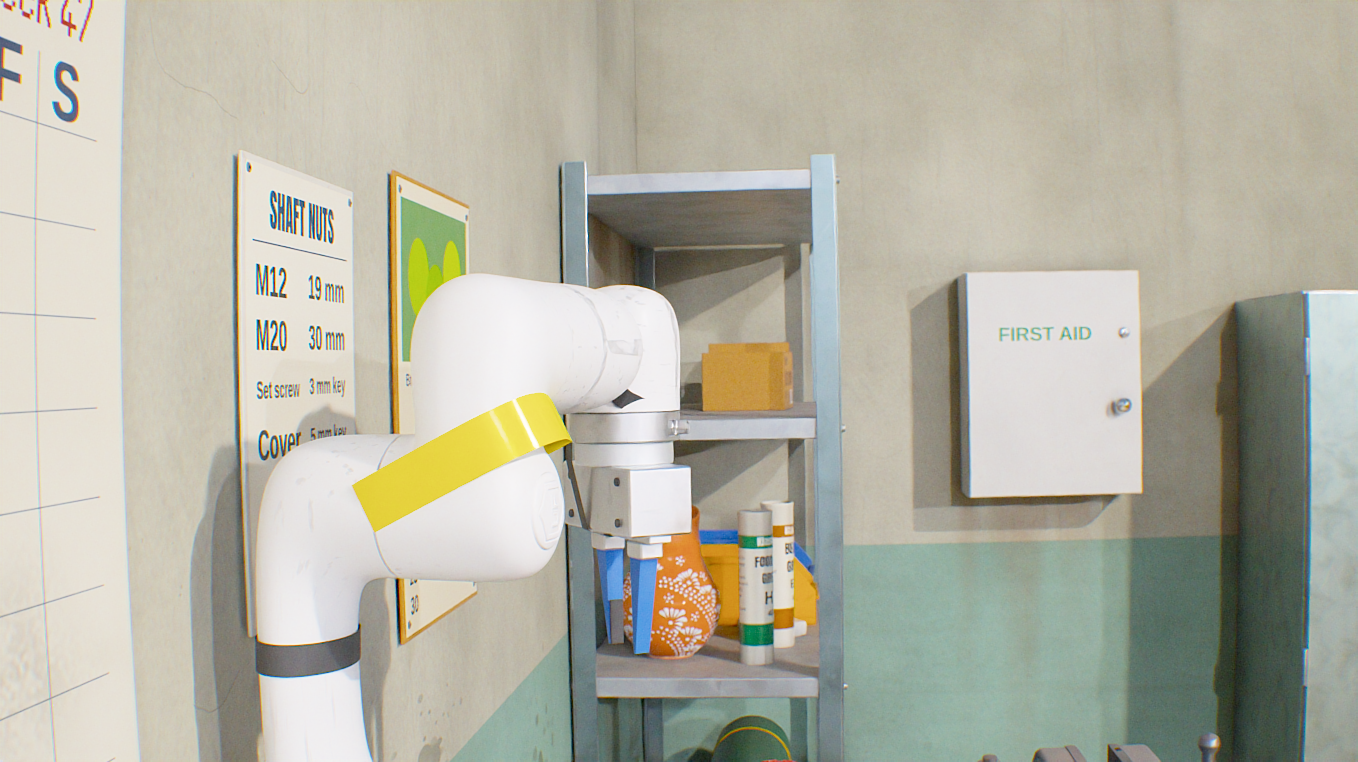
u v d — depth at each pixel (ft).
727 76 9.654
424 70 4.198
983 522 9.502
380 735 3.618
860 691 9.583
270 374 2.870
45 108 1.945
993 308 9.001
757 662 6.776
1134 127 9.392
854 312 9.580
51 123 1.964
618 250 8.685
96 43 2.097
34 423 1.915
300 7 3.109
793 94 9.612
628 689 6.538
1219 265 9.340
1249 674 8.978
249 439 2.748
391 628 3.763
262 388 2.824
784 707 9.633
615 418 2.998
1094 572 9.430
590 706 6.541
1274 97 9.295
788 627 7.206
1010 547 9.485
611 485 3.007
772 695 6.475
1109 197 9.411
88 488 2.072
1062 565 9.451
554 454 6.343
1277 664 8.403
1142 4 9.380
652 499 2.956
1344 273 9.254
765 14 9.627
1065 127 9.438
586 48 7.480
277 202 2.918
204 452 2.581
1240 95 9.318
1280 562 8.389
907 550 9.551
